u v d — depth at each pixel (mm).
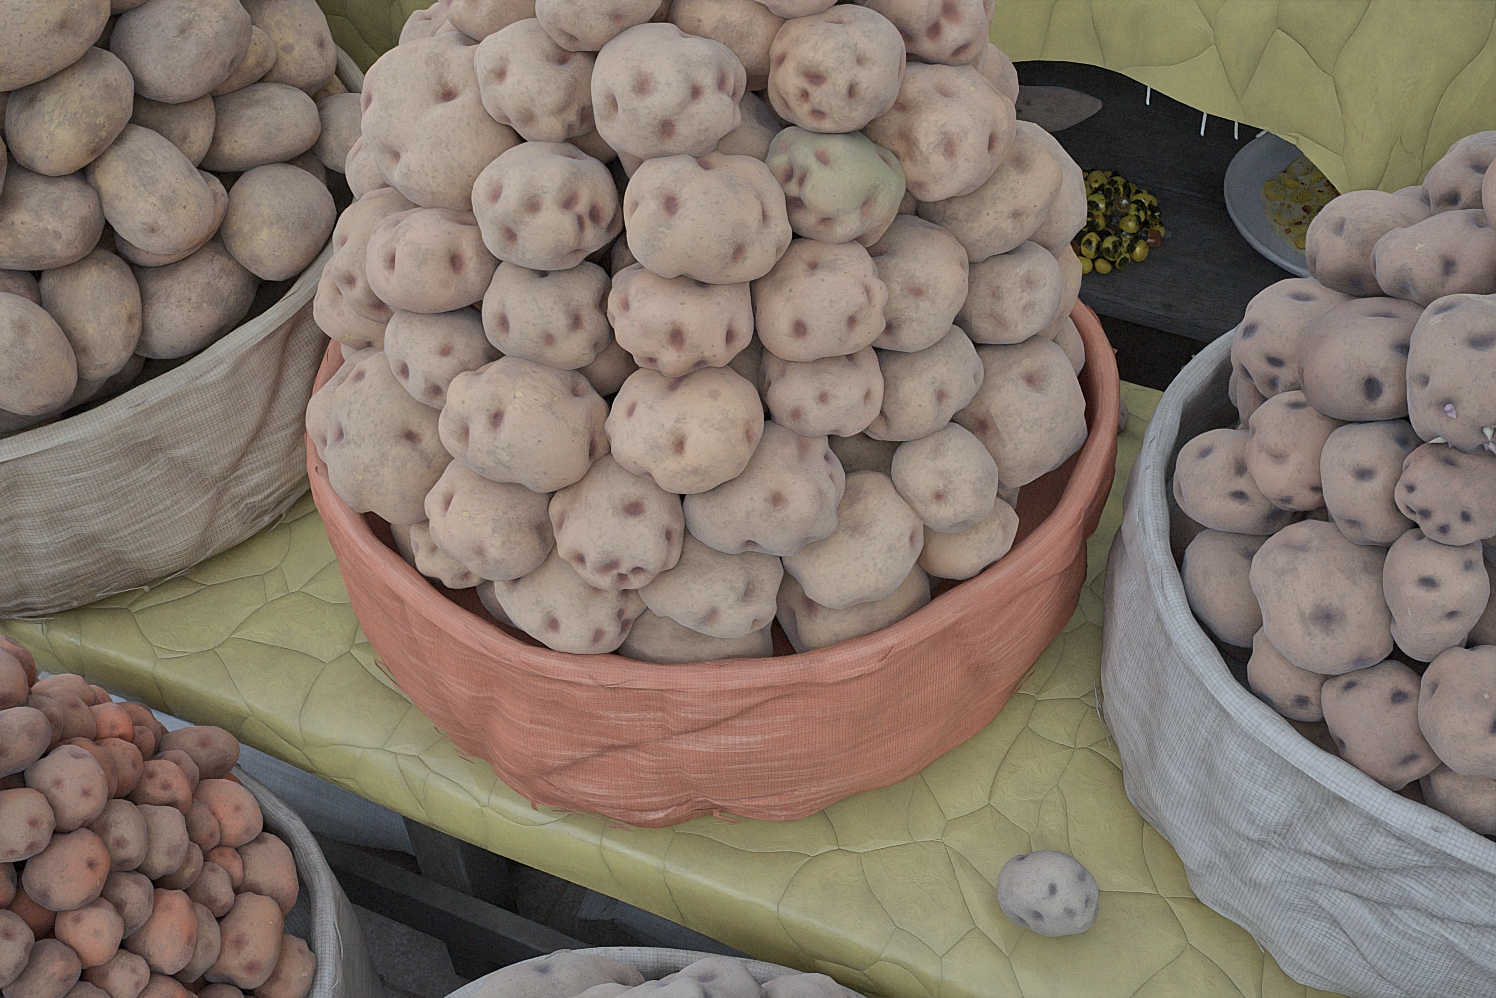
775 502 850
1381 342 807
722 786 989
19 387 1011
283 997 1015
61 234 1008
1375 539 822
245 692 1143
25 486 1060
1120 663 998
